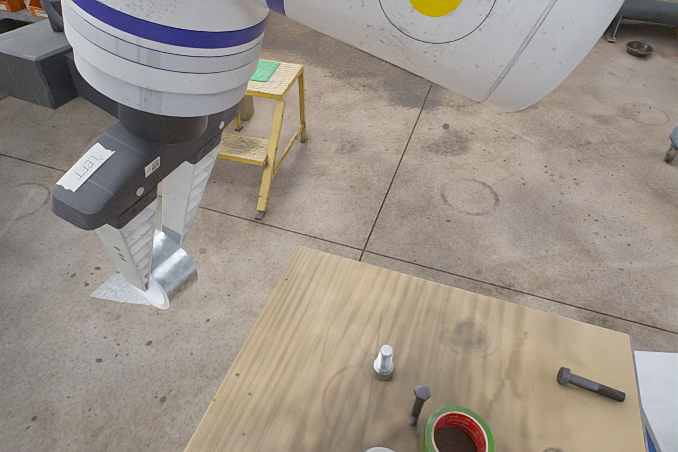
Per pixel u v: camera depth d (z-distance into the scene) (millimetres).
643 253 2047
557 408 651
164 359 1629
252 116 2830
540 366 698
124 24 194
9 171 2391
